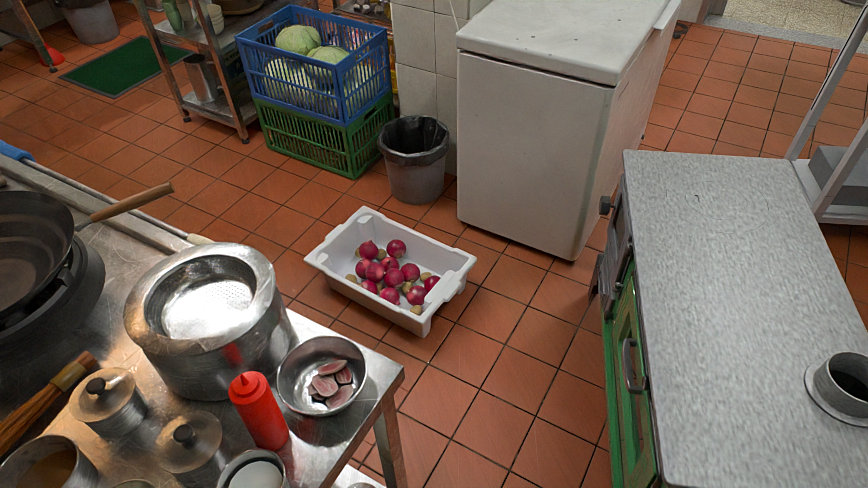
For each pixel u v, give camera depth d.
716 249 1.398
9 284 1.207
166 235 1.314
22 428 0.994
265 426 0.868
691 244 1.412
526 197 2.120
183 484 0.893
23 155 1.609
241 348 0.925
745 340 1.212
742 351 1.194
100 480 0.902
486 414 1.825
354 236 2.285
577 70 1.688
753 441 1.059
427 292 2.129
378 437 1.173
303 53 2.521
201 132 2.974
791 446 1.051
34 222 1.254
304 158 2.745
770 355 1.186
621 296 1.622
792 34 3.545
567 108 1.788
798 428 1.075
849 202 2.229
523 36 1.787
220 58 2.566
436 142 2.496
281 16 2.622
